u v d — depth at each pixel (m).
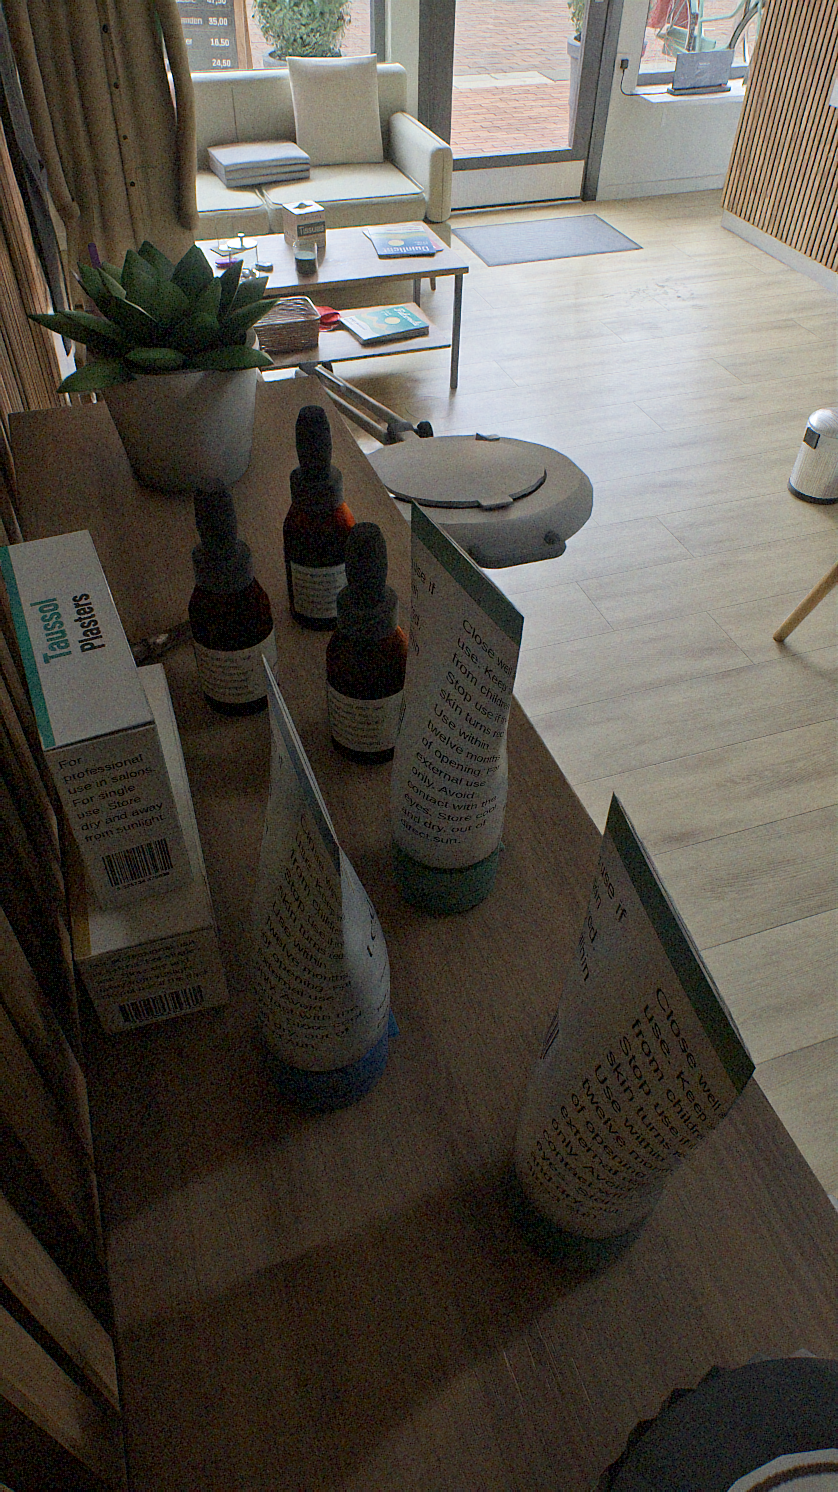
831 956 1.970
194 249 0.500
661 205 5.382
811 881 2.103
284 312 3.672
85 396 1.983
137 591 0.474
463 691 0.274
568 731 2.418
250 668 0.393
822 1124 1.724
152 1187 0.276
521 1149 0.244
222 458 0.529
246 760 0.394
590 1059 0.210
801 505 3.198
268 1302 0.256
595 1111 0.209
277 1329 0.252
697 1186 0.279
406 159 4.292
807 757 2.371
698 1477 0.169
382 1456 0.234
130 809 0.263
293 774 0.216
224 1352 0.248
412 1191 0.276
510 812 0.378
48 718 0.245
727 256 4.835
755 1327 0.254
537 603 2.792
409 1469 0.232
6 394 0.734
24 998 0.269
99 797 0.256
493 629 0.254
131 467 0.557
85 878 0.296
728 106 5.326
